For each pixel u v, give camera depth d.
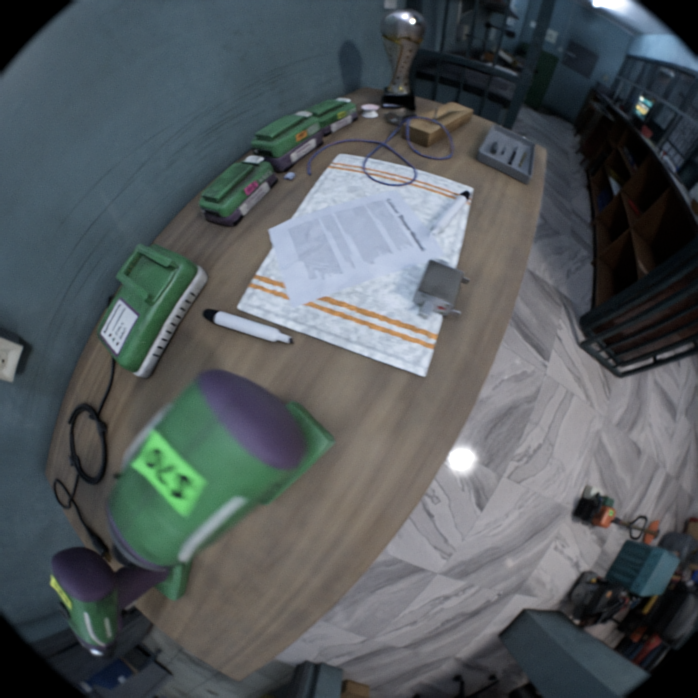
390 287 0.307
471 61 0.448
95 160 0.174
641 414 1.011
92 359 0.299
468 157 0.400
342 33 0.319
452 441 0.256
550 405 1.097
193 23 0.109
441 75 0.620
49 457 0.239
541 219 1.474
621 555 0.665
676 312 0.586
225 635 0.168
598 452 0.986
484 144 0.408
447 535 0.941
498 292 0.307
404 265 0.315
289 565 0.216
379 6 0.275
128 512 0.067
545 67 1.481
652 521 0.713
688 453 0.805
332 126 0.416
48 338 0.225
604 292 1.179
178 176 0.334
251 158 0.336
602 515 0.691
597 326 1.121
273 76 0.323
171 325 0.290
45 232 0.157
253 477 0.079
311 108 0.387
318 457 0.232
